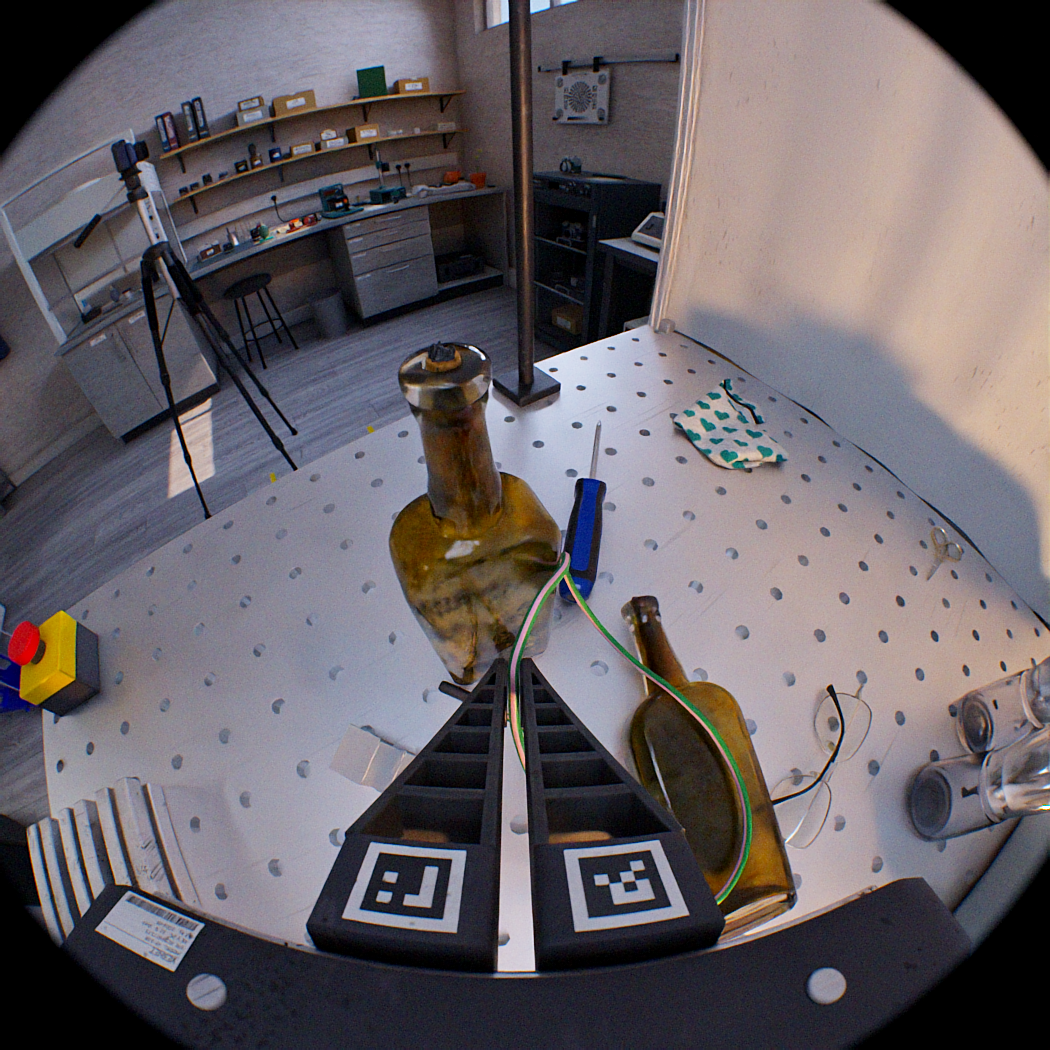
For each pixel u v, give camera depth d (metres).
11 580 1.252
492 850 0.061
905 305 0.287
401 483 0.388
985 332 0.224
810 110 0.244
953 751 0.191
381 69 1.640
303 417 1.911
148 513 1.535
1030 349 0.185
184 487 1.633
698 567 0.321
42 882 0.096
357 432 1.807
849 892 0.150
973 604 0.270
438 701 0.260
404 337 2.398
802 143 0.278
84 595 1.234
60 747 0.198
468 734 0.106
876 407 0.375
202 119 1.267
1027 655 0.220
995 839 0.130
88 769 0.193
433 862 0.056
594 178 1.458
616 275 1.262
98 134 0.981
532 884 0.064
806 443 0.420
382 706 0.257
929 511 0.350
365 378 2.106
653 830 0.068
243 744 0.232
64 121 0.760
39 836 0.121
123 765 0.204
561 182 1.469
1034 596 0.245
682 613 0.296
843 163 0.255
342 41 1.441
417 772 0.086
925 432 0.332
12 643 0.180
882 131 0.199
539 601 0.169
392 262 2.270
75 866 0.117
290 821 0.202
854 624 0.277
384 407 1.920
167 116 1.121
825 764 0.212
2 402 1.445
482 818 0.070
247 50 1.179
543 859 0.058
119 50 0.678
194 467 1.721
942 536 0.327
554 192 1.536
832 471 0.391
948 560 0.306
